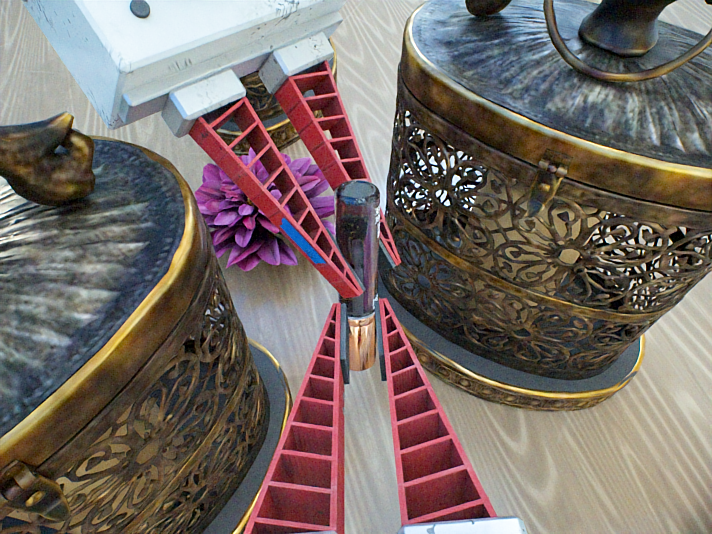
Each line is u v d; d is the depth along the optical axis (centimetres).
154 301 15.1
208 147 19.5
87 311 14.6
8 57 60.1
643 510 32.9
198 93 18.2
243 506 29.4
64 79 57.9
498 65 21.8
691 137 19.6
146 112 18.5
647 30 20.3
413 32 23.8
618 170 19.8
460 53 22.7
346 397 36.8
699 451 35.2
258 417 29.5
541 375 34.6
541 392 33.9
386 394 37.0
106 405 15.1
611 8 20.0
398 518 32.2
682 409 36.9
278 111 49.7
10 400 13.1
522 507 32.8
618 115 20.1
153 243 16.2
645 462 34.6
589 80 20.5
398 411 15.0
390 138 53.4
